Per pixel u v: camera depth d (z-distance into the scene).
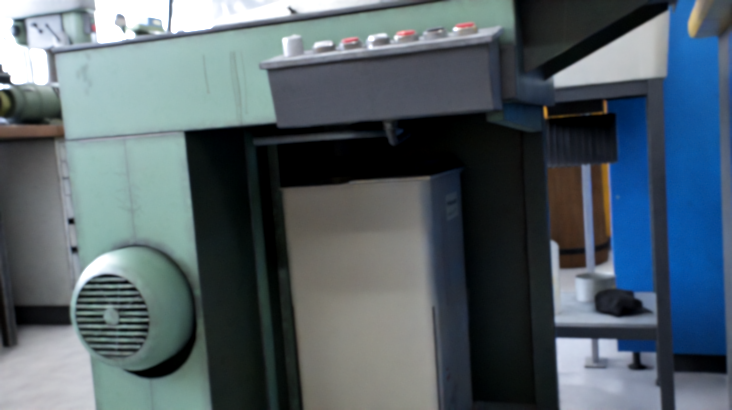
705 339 2.091
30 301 3.415
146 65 1.156
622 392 2.021
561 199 3.726
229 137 1.277
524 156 1.413
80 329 1.169
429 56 0.911
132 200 1.195
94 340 1.159
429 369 1.275
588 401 1.974
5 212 3.401
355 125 1.555
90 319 1.157
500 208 1.474
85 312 1.159
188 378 1.201
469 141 1.479
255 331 1.337
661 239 1.674
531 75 1.104
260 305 1.352
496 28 0.936
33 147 3.304
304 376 1.357
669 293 1.682
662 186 1.660
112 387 1.253
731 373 1.446
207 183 1.206
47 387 2.476
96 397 1.267
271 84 0.989
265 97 1.095
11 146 3.344
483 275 1.502
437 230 1.282
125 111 1.179
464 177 1.491
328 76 0.960
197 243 1.172
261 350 1.355
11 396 2.415
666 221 1.666
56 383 2.512
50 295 3.373
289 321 1.432
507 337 1.501
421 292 1.261
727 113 1.334
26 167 3.331
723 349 2.079
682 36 2.018
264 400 1.359
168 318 1.132
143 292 1.119
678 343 2.115
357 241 1.288
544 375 1.451
